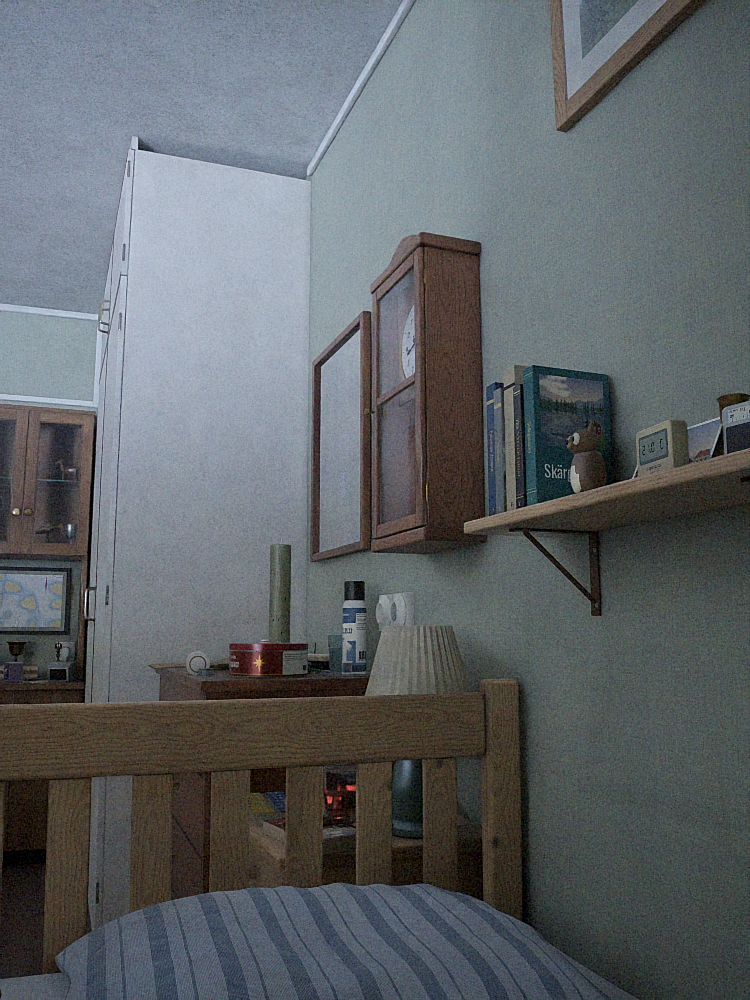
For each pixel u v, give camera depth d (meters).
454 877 1.312
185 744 1.192
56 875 1.113
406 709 1.318
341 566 2.329
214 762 1.203
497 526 1.173
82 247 3.421
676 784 1.051
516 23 1.542
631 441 1.174
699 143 1.069
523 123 1.501
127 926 0.961
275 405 2.683
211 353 2.632
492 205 1.599
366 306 2.246
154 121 2.564
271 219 2.767
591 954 1.190
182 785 1.929
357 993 0.800
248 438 2.636
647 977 1.076
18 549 3.611
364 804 1.278
